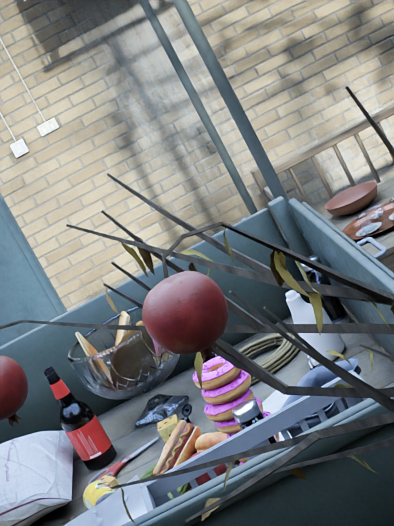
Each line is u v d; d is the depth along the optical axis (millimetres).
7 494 2521
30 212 6324
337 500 1597
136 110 6260
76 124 6243
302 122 6366
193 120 6303
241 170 6391
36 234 6354
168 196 6382
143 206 6381
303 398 1995
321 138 6397
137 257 1315
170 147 6323
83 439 2694
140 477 2555
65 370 3047
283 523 1597
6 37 6101
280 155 6395
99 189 6335
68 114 6227
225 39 6223
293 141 6385
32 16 6090
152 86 6239
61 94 6199
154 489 1976
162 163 6339
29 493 2508
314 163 5097
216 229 6451
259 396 2664
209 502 1185
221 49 6233
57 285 6430
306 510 1596
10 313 6662
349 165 6447
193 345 1086
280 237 3027
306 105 6347
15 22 6088
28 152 6250
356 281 1235
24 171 6271
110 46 6169
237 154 6369
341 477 1590
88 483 2635
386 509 1608
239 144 6358
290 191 6446
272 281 1257
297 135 6380
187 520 1136
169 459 2430
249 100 6310
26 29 6102
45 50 6138
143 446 2700
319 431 1276
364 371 2494
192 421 2724
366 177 6472
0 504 2510
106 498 2355
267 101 6321
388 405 1307
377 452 1587
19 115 6201
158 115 6278
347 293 1265
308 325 1335
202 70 6248
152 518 1575
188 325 1072
